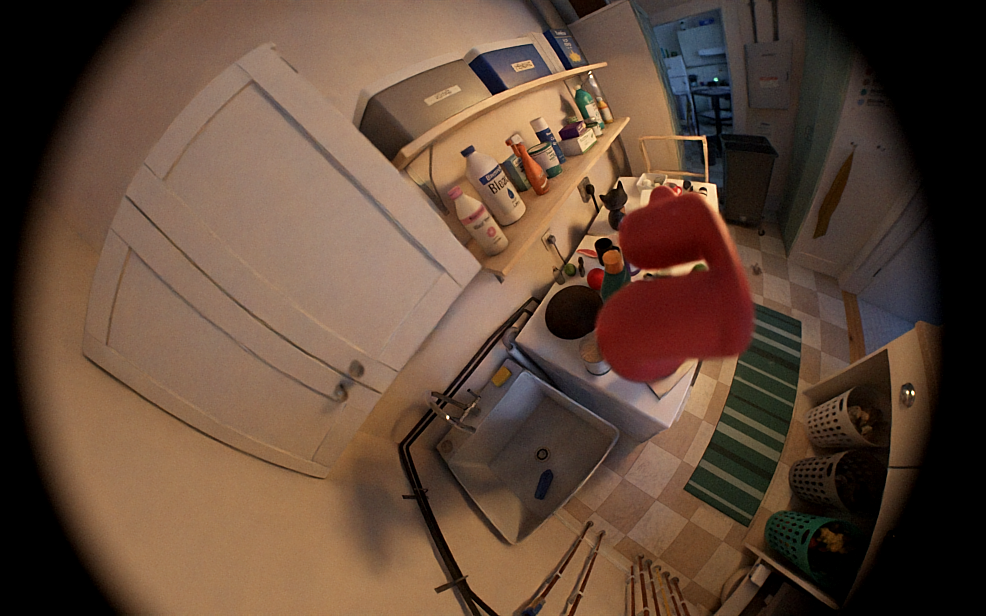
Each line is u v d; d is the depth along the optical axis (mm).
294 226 240
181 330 134
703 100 1431
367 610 119
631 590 287
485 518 660
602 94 730
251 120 119
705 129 1799
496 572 369
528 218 611
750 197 731
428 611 170
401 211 331
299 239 252
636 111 763
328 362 331
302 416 322
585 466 775
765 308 698
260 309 234
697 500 539
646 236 186
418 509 525
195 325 154
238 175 146
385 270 357
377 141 379
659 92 535
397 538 357
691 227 140
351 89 336
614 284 541
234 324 205
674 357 143
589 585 358
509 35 451
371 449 674
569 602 266
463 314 844
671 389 457
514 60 347
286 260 249
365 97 242
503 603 246
